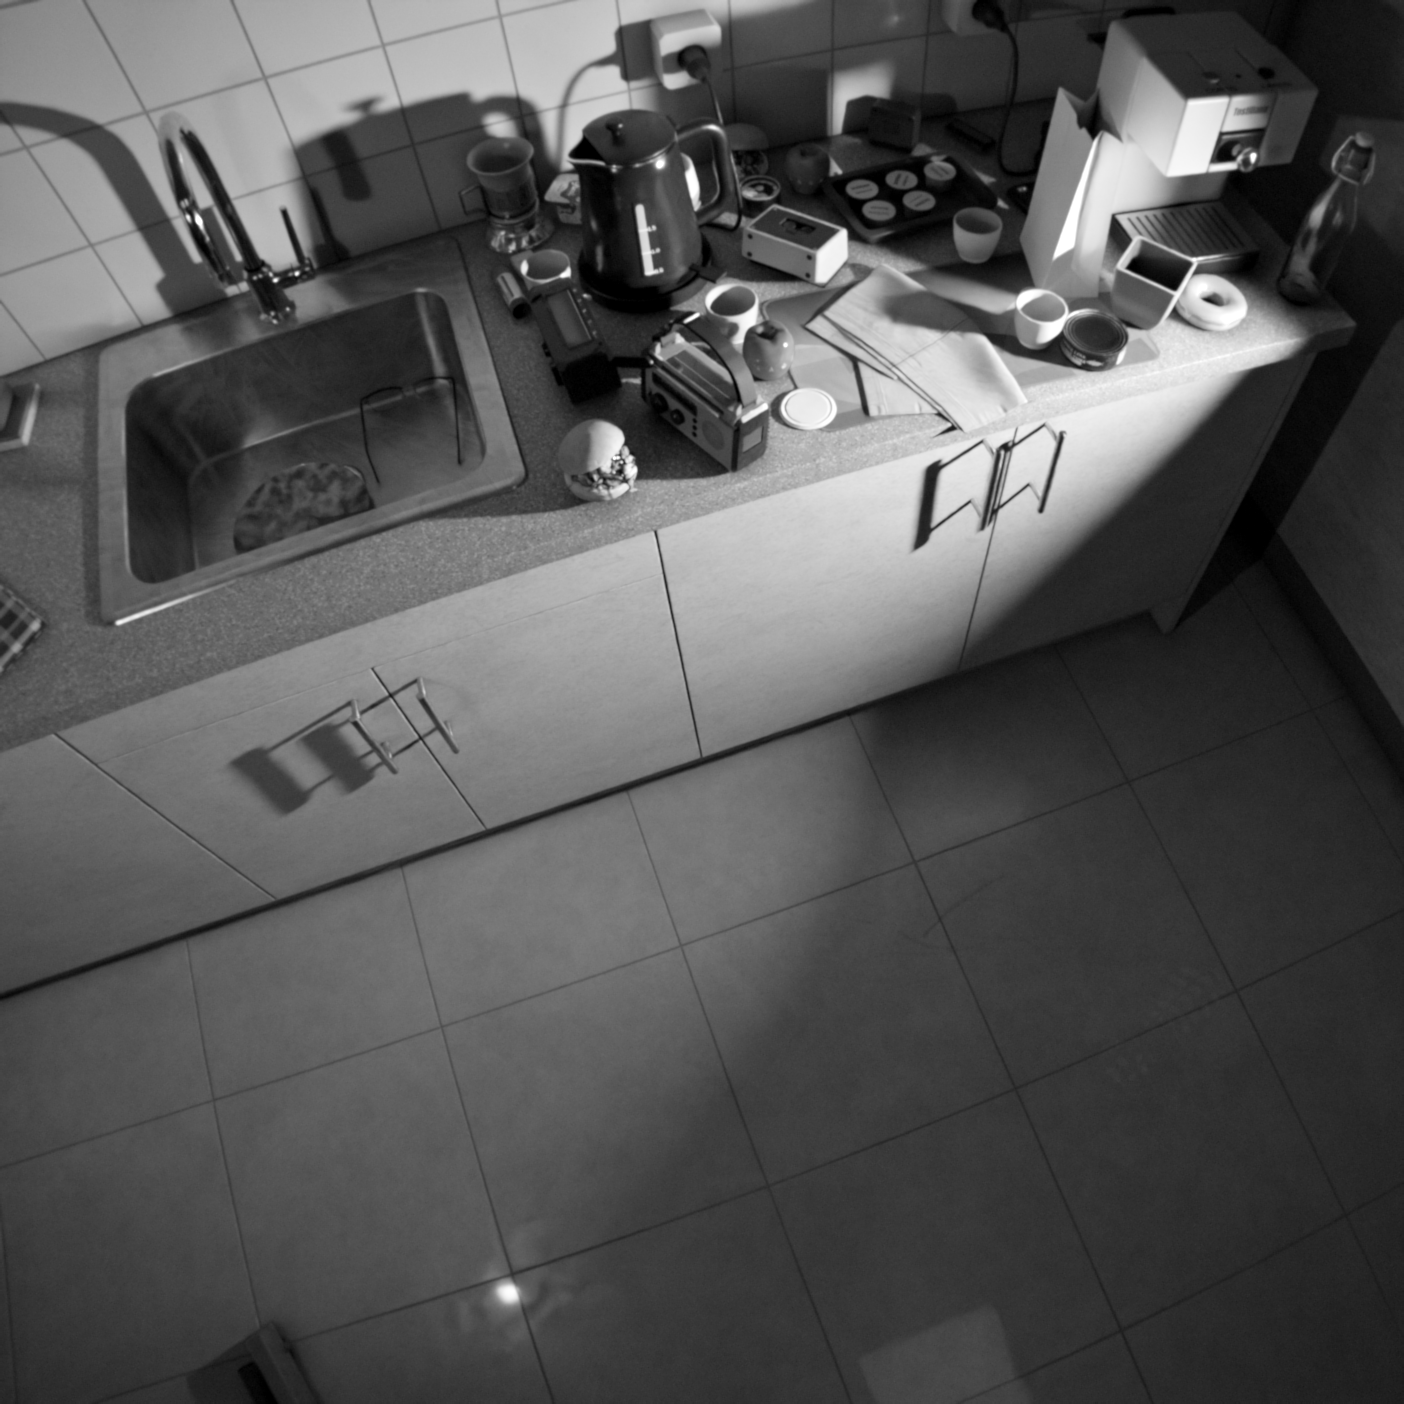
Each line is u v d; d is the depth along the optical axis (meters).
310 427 1.513
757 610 1.577
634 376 1.325
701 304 1.384
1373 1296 1.647
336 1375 1.586
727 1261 1.691
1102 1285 1.671
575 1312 1.648
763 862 2.002
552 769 1.764
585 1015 1.872
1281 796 2.066
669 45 1.285
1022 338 1.336
